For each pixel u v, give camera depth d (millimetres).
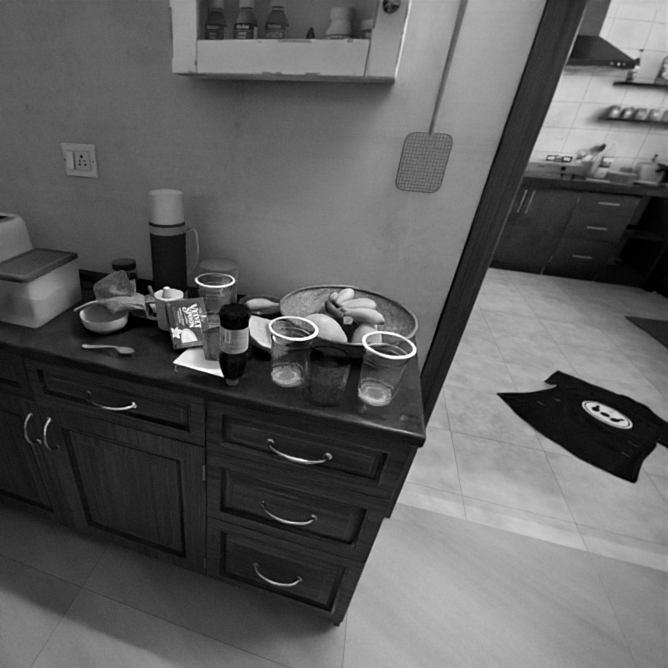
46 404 1029
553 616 1208
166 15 910
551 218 3507
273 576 1105
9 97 1127
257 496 950
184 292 1124
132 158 1107
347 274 1087
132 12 927
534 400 2117
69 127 1117
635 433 1910
